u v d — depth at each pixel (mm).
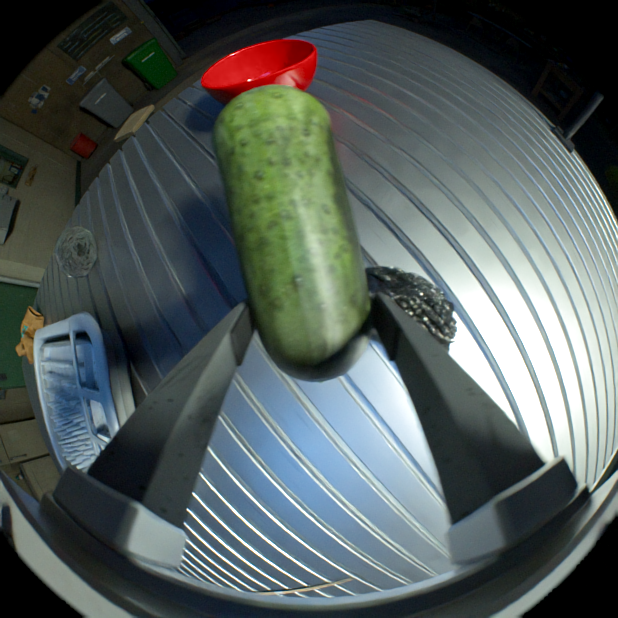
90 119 1473
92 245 271
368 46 228
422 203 202
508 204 180
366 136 216
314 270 79
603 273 130
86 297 286
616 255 112
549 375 158
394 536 178
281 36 1422
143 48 863
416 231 202
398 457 190
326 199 77
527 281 174
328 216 78
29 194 847
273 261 80
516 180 179
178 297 243
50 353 263
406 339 72
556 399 151
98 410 212
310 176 73
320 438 205
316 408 209
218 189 244
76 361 194
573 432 132
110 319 267
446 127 198
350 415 202
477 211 189
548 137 153
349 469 198
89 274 288
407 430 191
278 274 81
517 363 172
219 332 81
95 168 1741
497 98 178
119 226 278
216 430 225
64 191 1442
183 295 248
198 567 220
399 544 175
